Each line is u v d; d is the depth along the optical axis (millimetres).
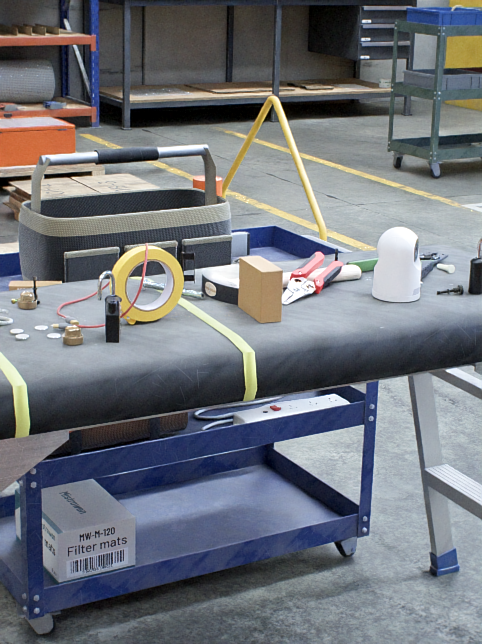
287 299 2119
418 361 2053
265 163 7728
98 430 2552
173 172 7368
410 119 9690
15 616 2634
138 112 9662
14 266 2749
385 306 2113
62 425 1789
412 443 3580
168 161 7707
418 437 2698
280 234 3035
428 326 2057
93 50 8734
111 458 2489
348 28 9606
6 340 1901
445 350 2076
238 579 2810
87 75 9350
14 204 6152
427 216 6421
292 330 1981
